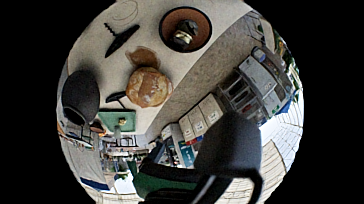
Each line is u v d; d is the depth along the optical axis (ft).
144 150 25.365
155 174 0.166
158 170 0.186
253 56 2.977
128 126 1.863
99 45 0.270
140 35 0.450
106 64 0.508
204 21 0.355
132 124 1.838
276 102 2.341
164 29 0.403
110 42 0.338
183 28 0.393
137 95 0.775
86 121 0.378
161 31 0.380
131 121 1.696
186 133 7.508
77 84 0.190
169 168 0.205
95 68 0.440
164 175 0.170
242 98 4.576
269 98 2.878
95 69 0.449
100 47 0.299
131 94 0.774
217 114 5.180
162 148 0.399
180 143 7.864
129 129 2.041
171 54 0.761
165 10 0.276
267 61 2.564
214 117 5.353
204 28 0.435
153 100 0.872
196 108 6.776
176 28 0.447
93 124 1.005
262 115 2.928
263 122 3.250
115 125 1.597
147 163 0.206
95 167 2.972
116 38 0.327
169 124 8.501
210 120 5.598
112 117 1.296
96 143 4.782
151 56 0.704
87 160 2.559
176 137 8.038
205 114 6.001
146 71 0.692
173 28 0.439
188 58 0.865
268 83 2.293
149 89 0.759
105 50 0.371
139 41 0.503
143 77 0.692
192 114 7.097
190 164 6.906
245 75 3.848
